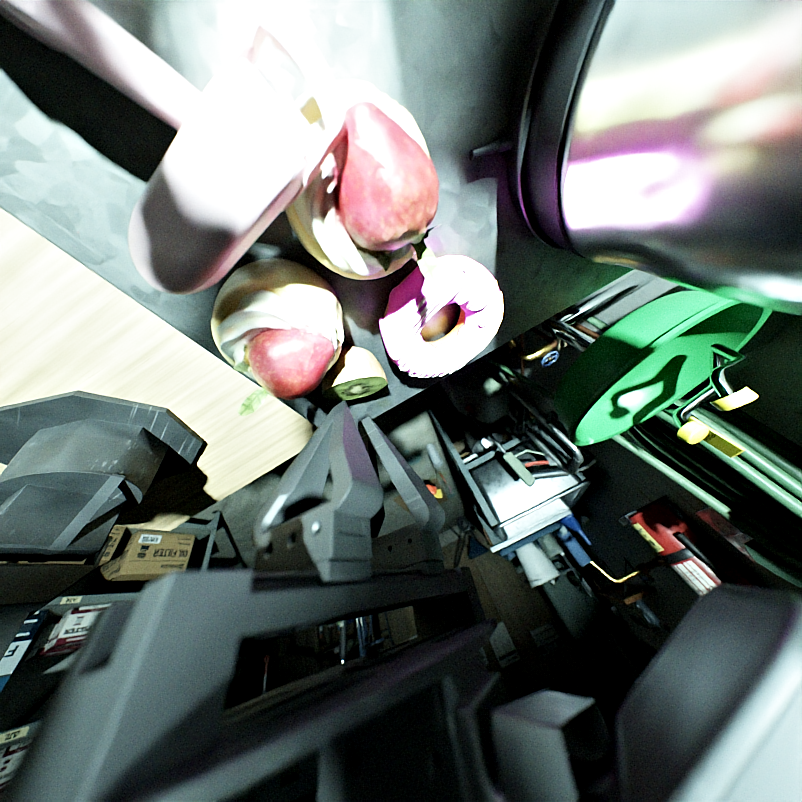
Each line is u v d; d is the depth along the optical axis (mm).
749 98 60
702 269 91
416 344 176
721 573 626
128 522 464
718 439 380
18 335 234
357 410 251
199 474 440
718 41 62
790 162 59
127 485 297
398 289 158
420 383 255
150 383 304
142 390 307
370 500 82
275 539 81
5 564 219
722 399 273
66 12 62
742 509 472
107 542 280
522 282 210
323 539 70
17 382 258
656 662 59
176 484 438
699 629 53
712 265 86
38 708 1062
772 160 61
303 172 80
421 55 108
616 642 2962
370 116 76
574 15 91
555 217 130
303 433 457
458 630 106
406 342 169
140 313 253
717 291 97
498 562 4078
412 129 92
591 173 101
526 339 1087
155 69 71
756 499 474
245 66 71
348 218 94
